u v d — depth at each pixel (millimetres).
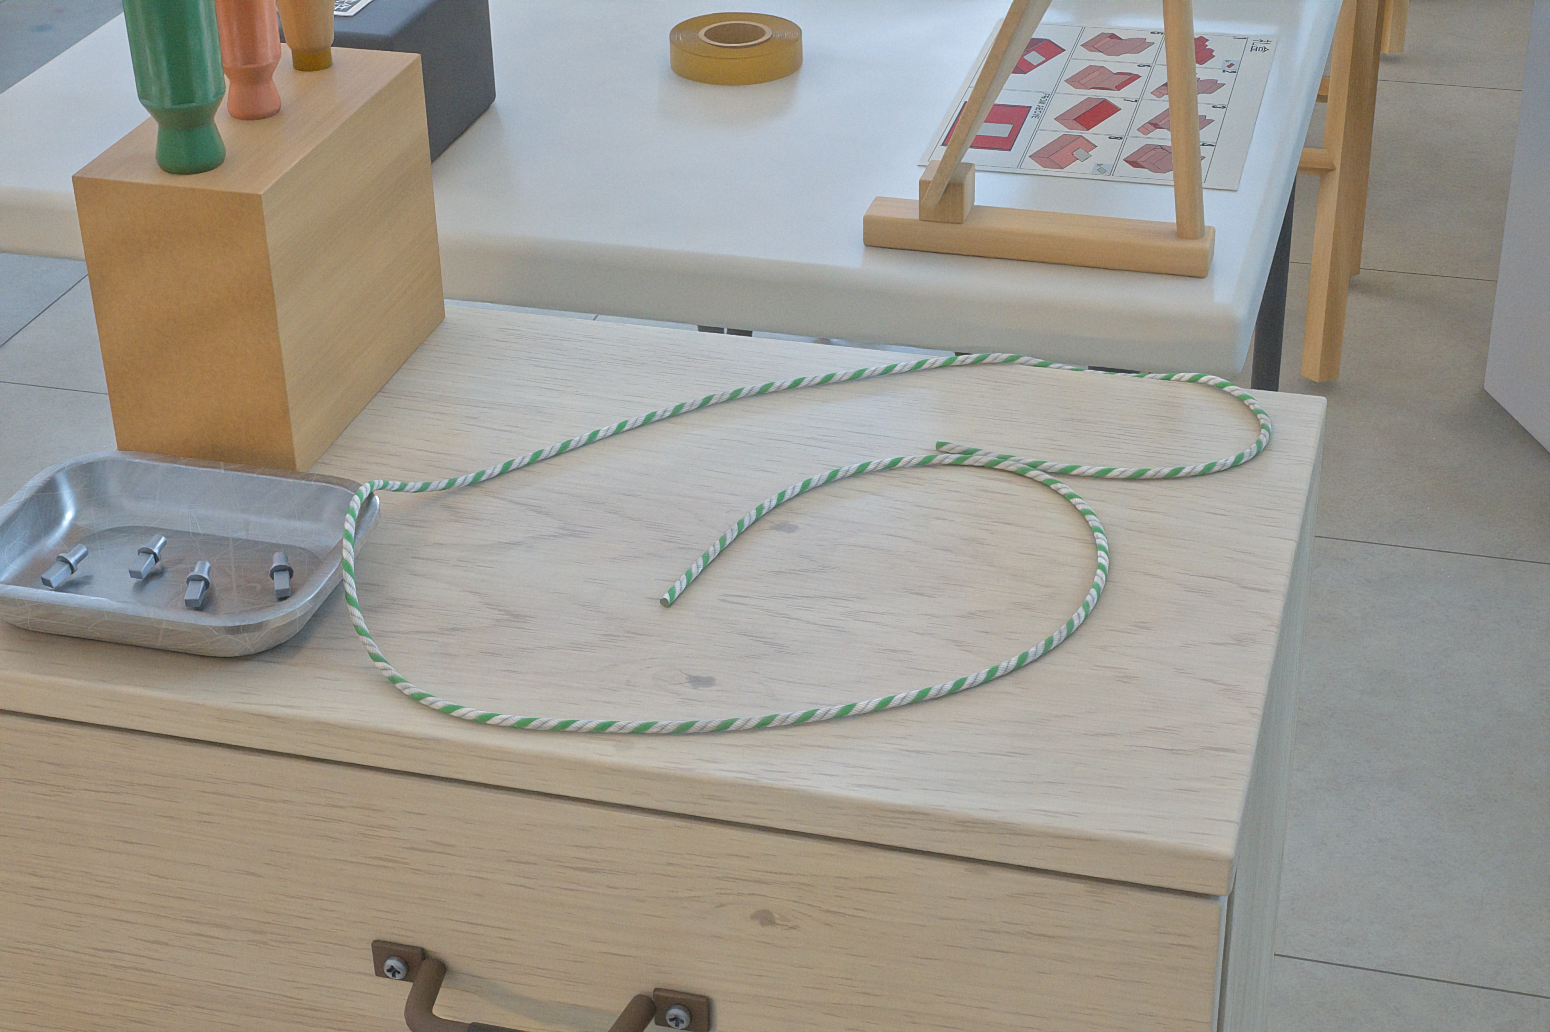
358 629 818
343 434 954
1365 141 2695
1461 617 2216
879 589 850
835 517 892
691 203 1166
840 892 770
